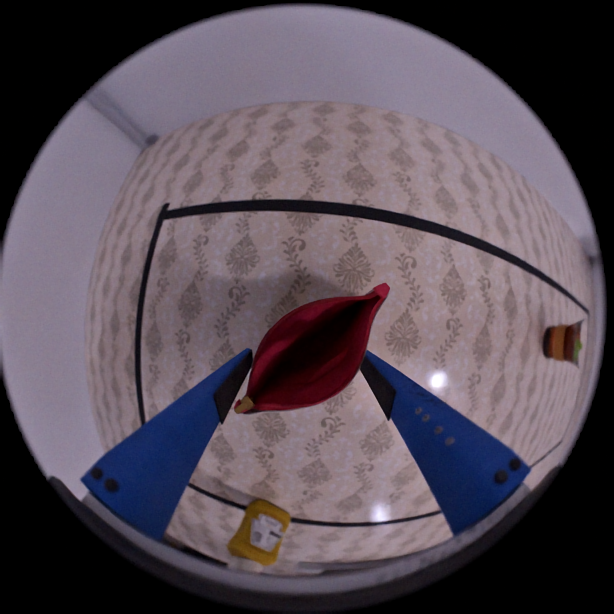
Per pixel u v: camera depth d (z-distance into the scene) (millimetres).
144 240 266
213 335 234
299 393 129
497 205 192
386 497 186
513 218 185
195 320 239
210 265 241
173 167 276
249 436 219
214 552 203
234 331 231
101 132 141
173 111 231
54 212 128
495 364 181
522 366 169
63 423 154
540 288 168
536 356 162
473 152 201
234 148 257
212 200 251
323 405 212
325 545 183
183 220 256
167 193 269
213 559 476
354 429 204
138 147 294
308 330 180
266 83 202
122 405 254
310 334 195
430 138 215
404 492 182
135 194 289
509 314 182
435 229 208
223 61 123
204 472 223
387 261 214
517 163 155
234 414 224
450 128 204
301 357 215
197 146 273
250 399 124
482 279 194
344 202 225
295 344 188
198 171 263
